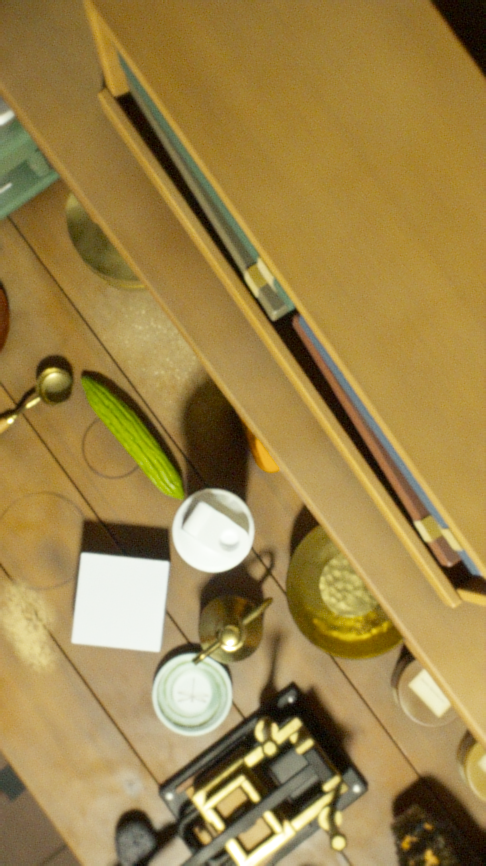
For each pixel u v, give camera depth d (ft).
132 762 5.040
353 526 2.398
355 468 2.337
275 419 2.413
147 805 5.026
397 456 2.051
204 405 5.180
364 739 5.073
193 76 1.885
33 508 5.122
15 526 5.113
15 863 7.789
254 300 2.341
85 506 5.129
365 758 5.067
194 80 1.884
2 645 5.068
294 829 4.844
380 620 5.068
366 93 1.889
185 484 5.147
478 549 1.832
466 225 1.875
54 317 5.195
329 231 1.869
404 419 1.846
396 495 2.379
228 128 1.879
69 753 5.037
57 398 5.158
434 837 4.728
